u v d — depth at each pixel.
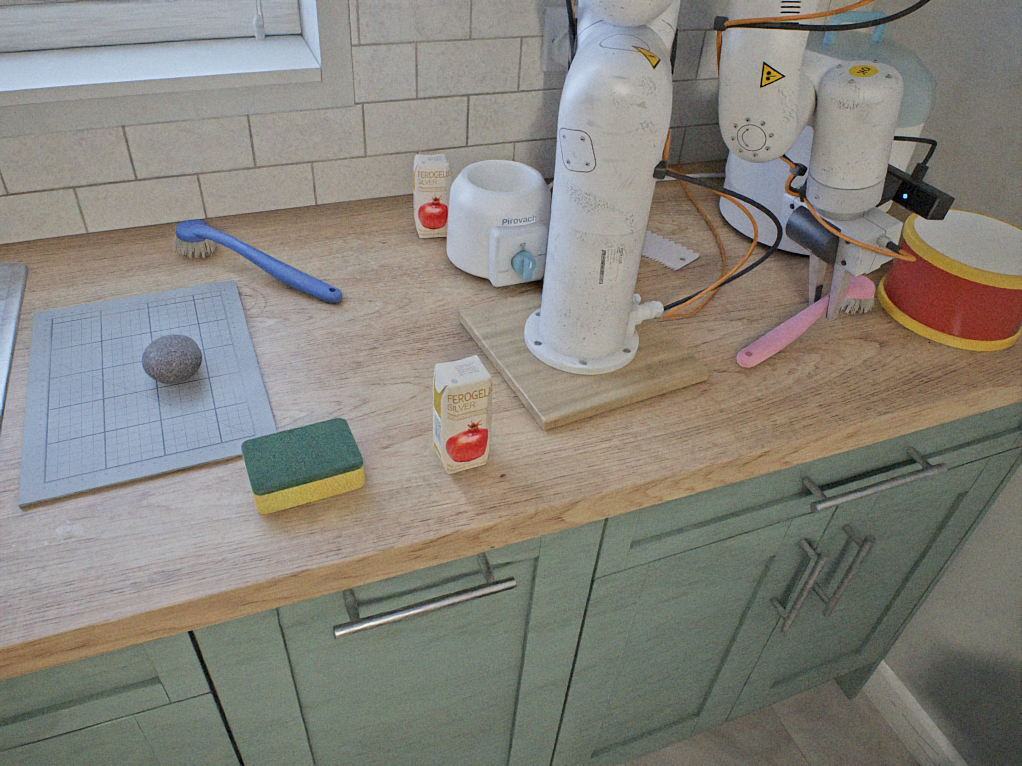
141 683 0.670
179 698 0.695
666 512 0.817
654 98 0.619
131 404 0.730
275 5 1.038
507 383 0.796
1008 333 0.891
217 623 0.648
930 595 1.342
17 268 0.901
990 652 1.241
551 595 0.821
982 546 1.220
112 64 0.938
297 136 1.005
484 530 0.653
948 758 1.349
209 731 0.746
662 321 0.902
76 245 0.956
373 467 0.692
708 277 0.986
